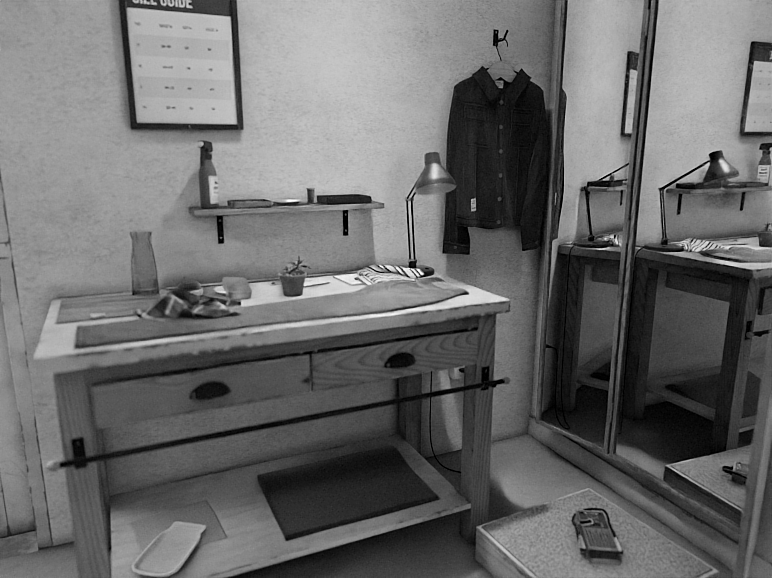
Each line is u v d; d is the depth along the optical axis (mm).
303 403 2354
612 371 2284
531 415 2853
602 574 1748
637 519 2013
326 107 2152
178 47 1908
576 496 2137
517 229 2609
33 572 1944
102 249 1944
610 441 2332
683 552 1844
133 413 1491
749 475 1482
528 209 2532
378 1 2152
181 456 2194
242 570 1726
